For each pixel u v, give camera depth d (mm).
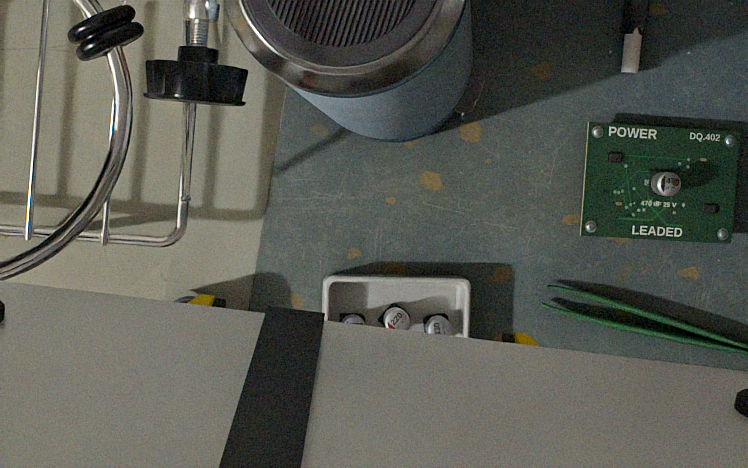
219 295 648
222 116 642
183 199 612
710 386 152
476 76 600
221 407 129
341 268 652
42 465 113
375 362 146
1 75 628
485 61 600
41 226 626
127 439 119
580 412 139
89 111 634
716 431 139
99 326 146
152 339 144
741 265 678
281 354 142
